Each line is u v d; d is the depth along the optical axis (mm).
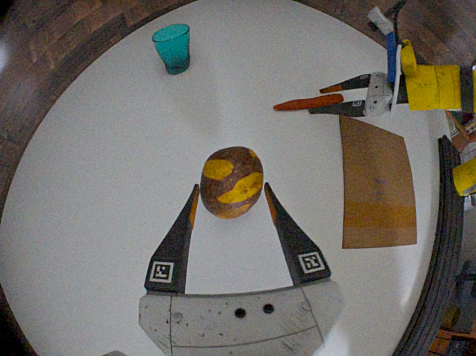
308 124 346
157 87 316
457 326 652
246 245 244
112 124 265
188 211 140
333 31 570
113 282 170
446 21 331
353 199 298
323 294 83
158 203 239
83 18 176
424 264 279
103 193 218
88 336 94
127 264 190
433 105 184
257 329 63
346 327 212
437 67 158
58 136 217
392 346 194
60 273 126
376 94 239
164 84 322
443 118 544
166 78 329
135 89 304
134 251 202
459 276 759
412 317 221
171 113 299
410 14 430
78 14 150
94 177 221
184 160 272
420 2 351
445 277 232
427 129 459
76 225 179
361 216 289
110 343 111
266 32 463
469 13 211
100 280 162
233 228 250
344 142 340
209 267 221
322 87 399
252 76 370
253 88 356
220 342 54
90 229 188
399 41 163
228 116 318
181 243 108
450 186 333
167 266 88
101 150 242
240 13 503
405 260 276
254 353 51
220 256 231
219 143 295
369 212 295
